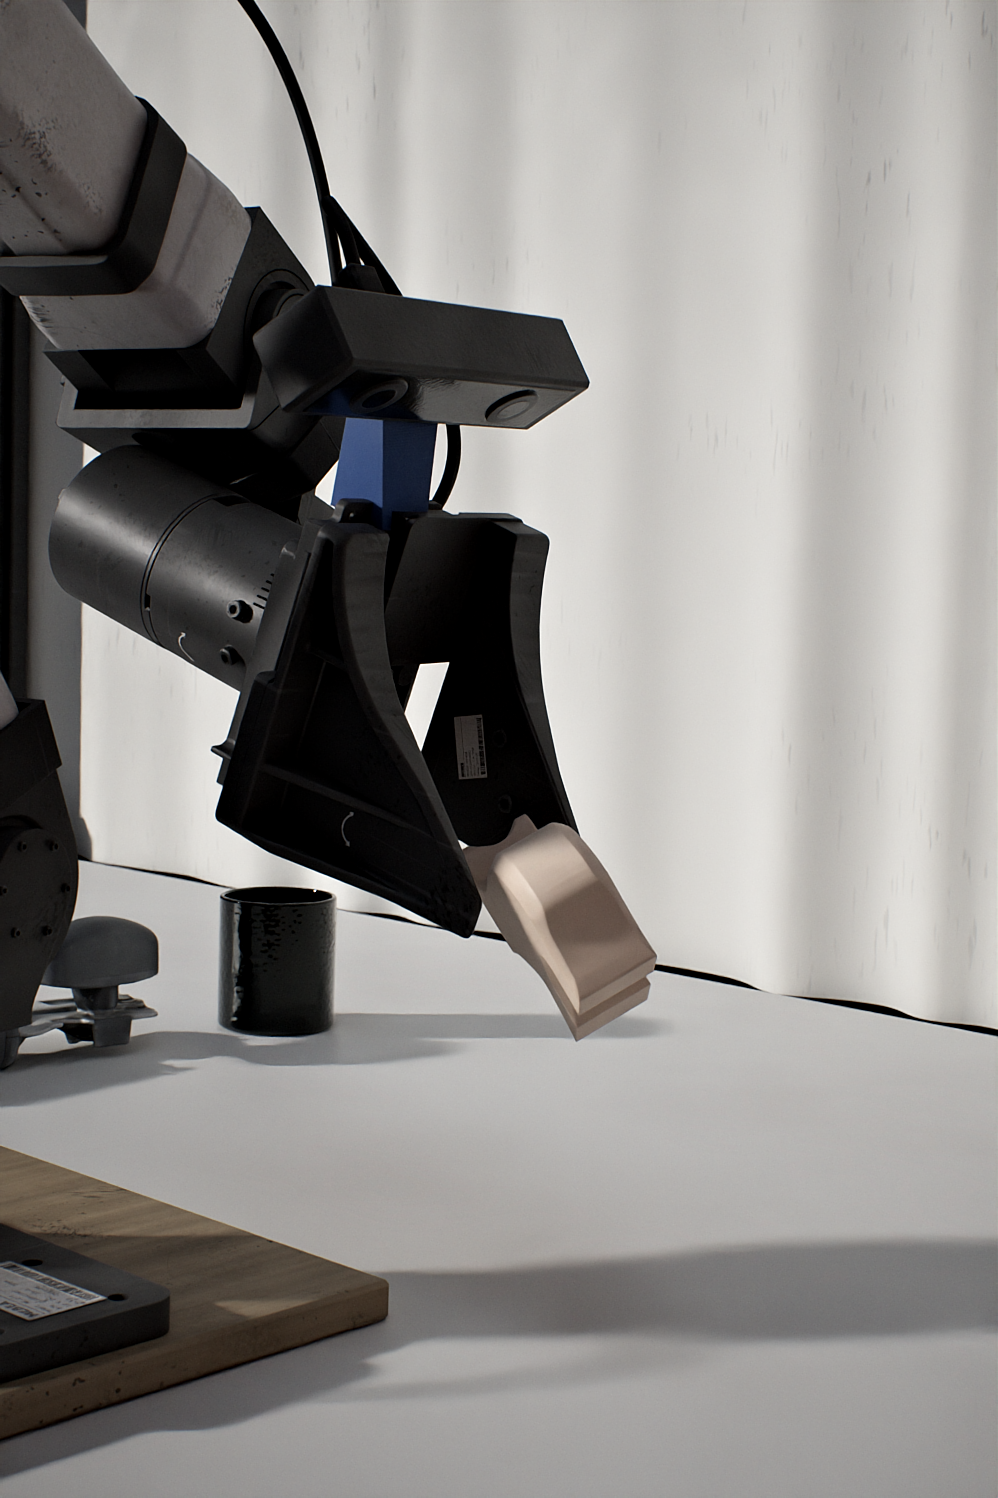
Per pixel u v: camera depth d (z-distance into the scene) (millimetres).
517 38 1302
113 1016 1002
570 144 1269
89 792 1599
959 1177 844
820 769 1170
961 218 1100
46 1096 925
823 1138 895
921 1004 1133
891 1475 569
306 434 761
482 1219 774
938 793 1121
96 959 990
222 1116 901
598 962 616
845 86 1142
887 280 1138
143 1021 1074
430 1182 817
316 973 1053
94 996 997
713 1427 596
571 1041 1057
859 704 1160
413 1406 604
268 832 684
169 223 713
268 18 1433
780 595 1176
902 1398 621
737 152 1201
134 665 1562
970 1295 709
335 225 684
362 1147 861
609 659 1264
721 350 1214
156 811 1556
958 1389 629
